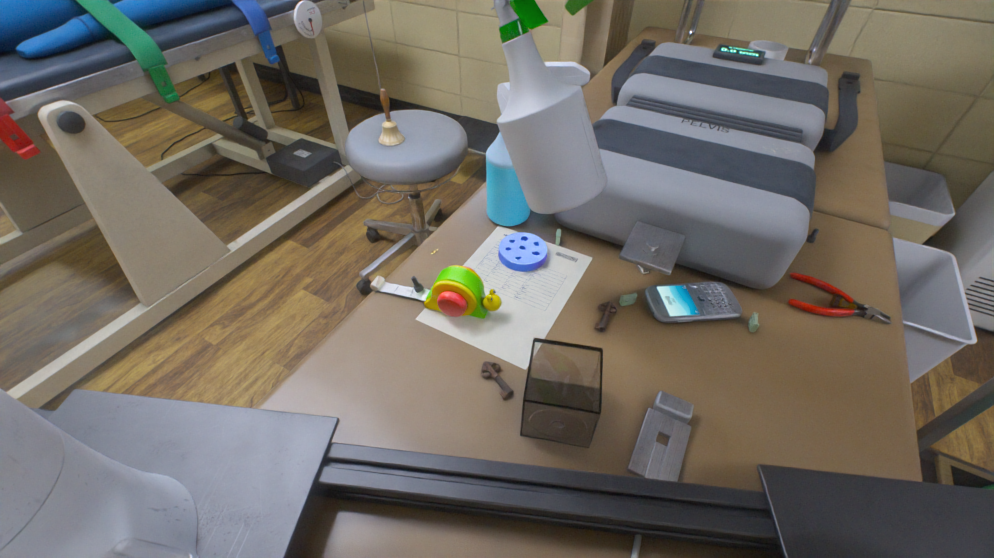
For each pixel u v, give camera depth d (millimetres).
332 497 443
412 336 588
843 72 1205
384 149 1375
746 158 663
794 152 682
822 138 883
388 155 1351
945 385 1417
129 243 1369
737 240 598
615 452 479
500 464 429
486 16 2098
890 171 1693
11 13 1168
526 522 430
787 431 497
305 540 418
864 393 531
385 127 1368
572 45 1467
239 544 374
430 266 683
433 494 409
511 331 594
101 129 1210
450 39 2262
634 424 502
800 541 378
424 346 577
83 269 1776
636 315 615
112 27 1252
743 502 405
